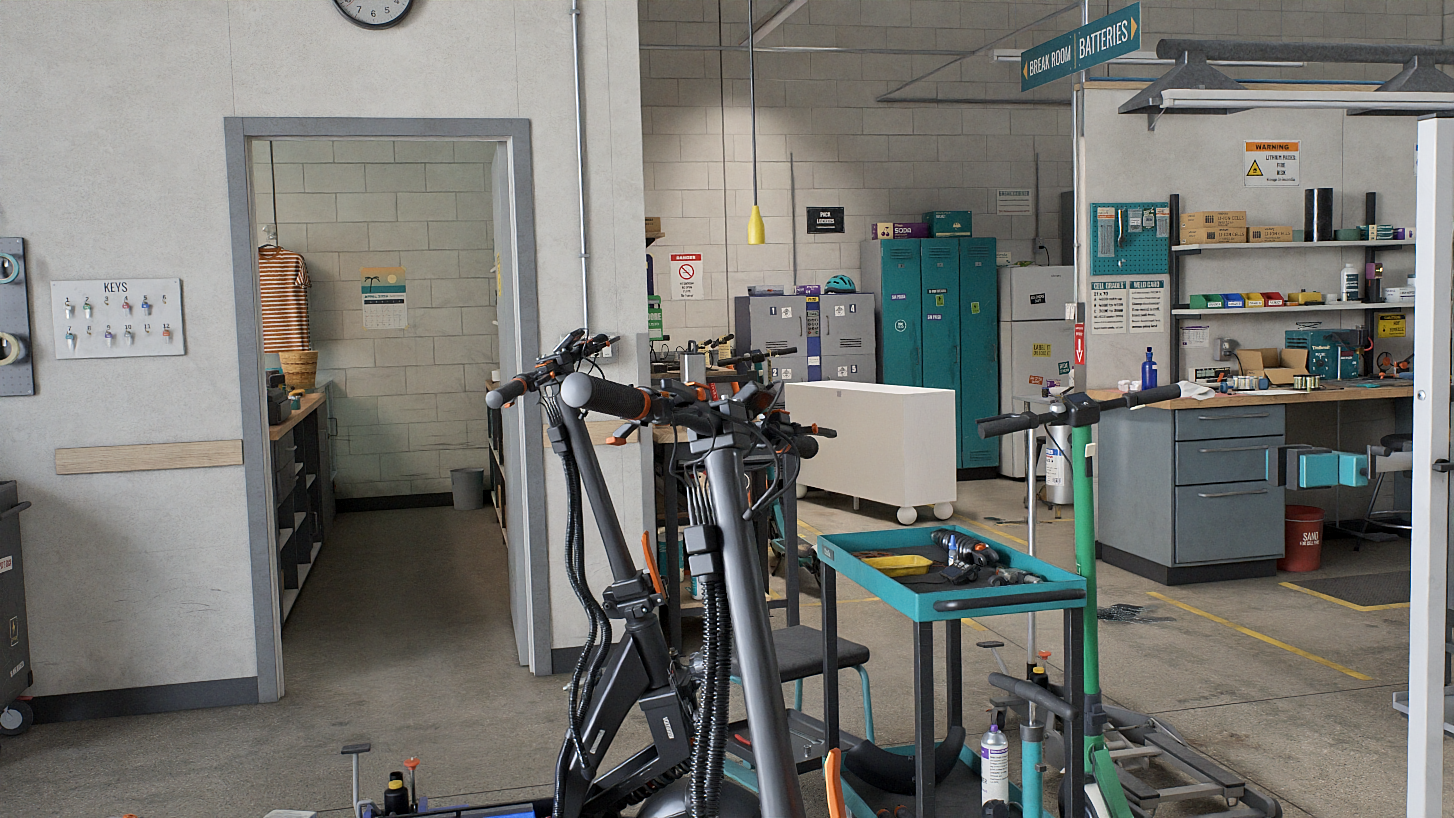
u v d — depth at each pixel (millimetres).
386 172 8597
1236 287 6575
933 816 2643
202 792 3672
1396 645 4804
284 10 4356
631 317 4722
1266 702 4192
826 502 8534
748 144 9182
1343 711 4083
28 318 4219
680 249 9119
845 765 3183
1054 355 9154
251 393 4410
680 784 2738
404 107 4474
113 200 4272
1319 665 4581
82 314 4262
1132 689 4369
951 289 9146
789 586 5033
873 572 2842
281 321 8234
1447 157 1552
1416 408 1596
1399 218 6782
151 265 4315
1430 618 1596
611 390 1202
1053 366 9158
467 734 4105
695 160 9098
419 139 4540
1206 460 5789
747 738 3612
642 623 2648
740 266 9235
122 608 4373
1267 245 6282
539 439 4662
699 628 5349
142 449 4334
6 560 4094
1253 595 5641
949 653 3347
